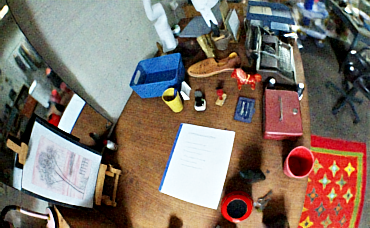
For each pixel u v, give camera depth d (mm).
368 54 1375
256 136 575
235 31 882
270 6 900
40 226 201
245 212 378
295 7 2438
